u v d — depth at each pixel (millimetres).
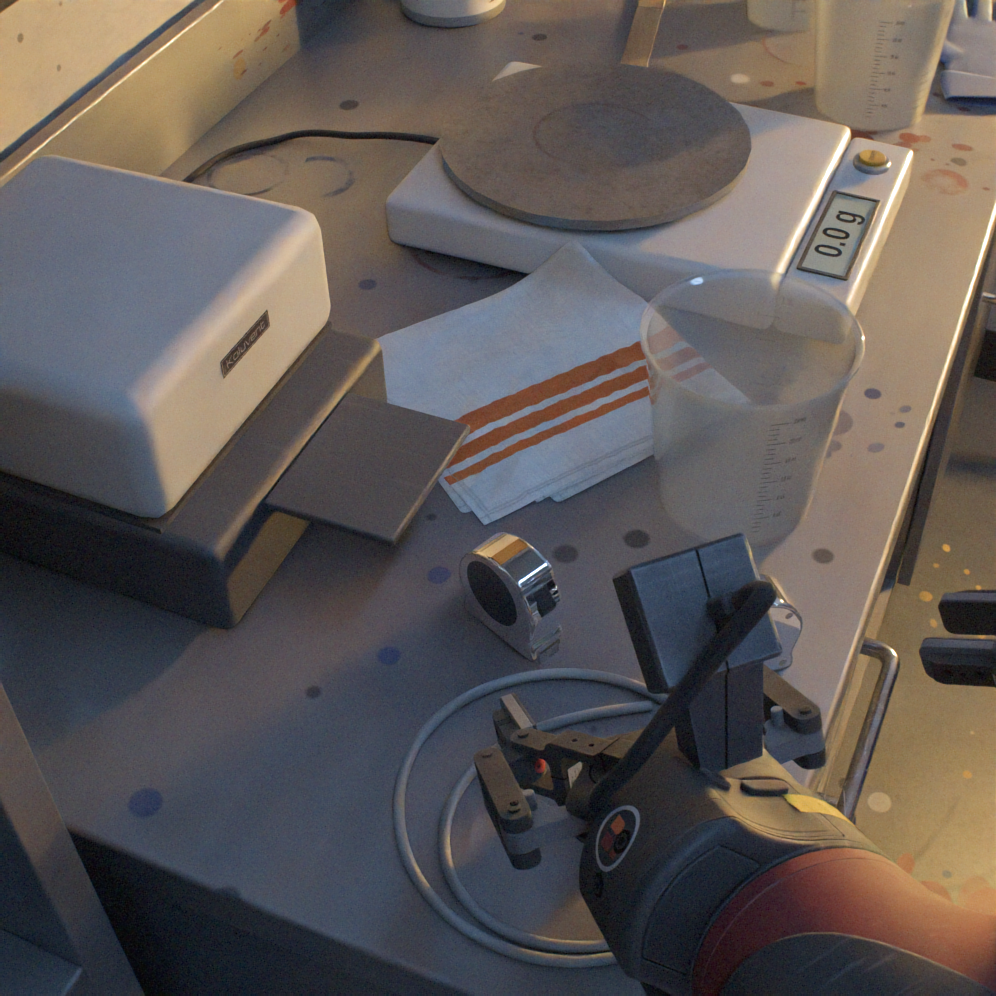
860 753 876
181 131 1166
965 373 1760
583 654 792
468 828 714
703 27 1320
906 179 1074
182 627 811
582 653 792
